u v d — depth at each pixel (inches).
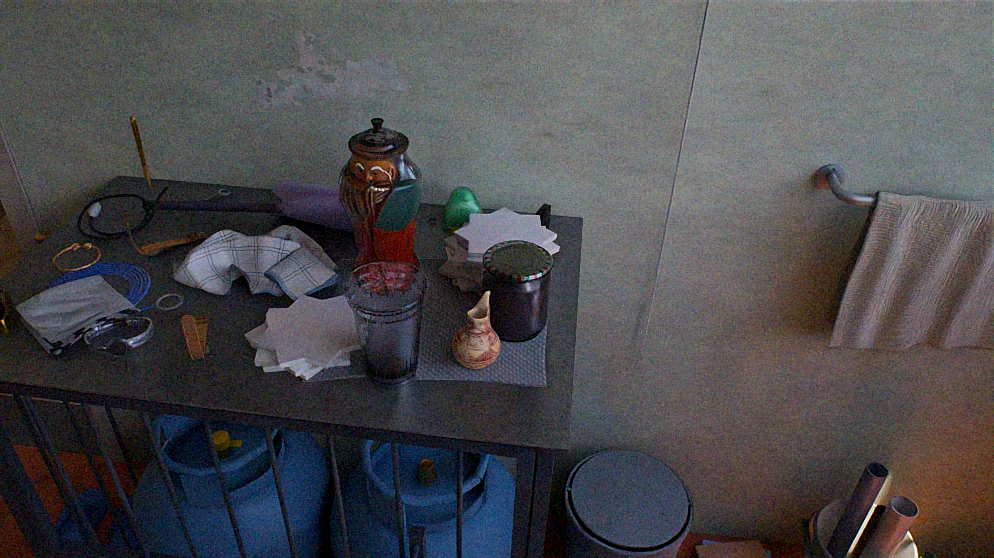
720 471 61.46
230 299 40.75
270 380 35.72
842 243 47.90
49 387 34.92
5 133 49.14
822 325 51.78
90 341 37.29
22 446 71.59
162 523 49.85
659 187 47.27
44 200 54.02
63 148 51.19
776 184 46.13
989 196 44.77
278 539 50.66
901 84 41.63
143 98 48.17
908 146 43.64
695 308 52.30
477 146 47.21
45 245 44.42
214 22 44.61
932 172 44.37
